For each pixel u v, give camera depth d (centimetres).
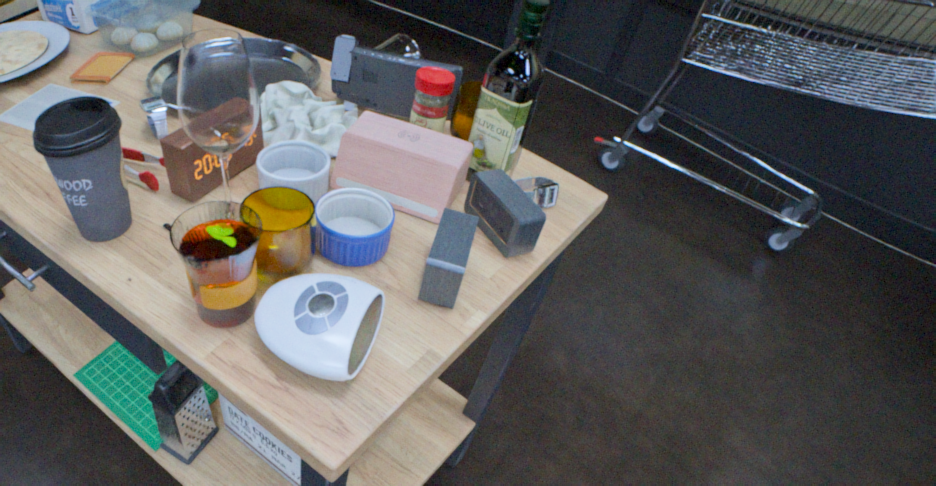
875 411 153.6
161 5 98.7
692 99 207.5
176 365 98.3
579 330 163.0
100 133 51.9
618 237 183.6
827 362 162.2
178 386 109.3
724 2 166.3
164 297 60.5
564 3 207.1
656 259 179.6
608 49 216.4
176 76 83.2
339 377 52.7
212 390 124.7
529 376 154.9
